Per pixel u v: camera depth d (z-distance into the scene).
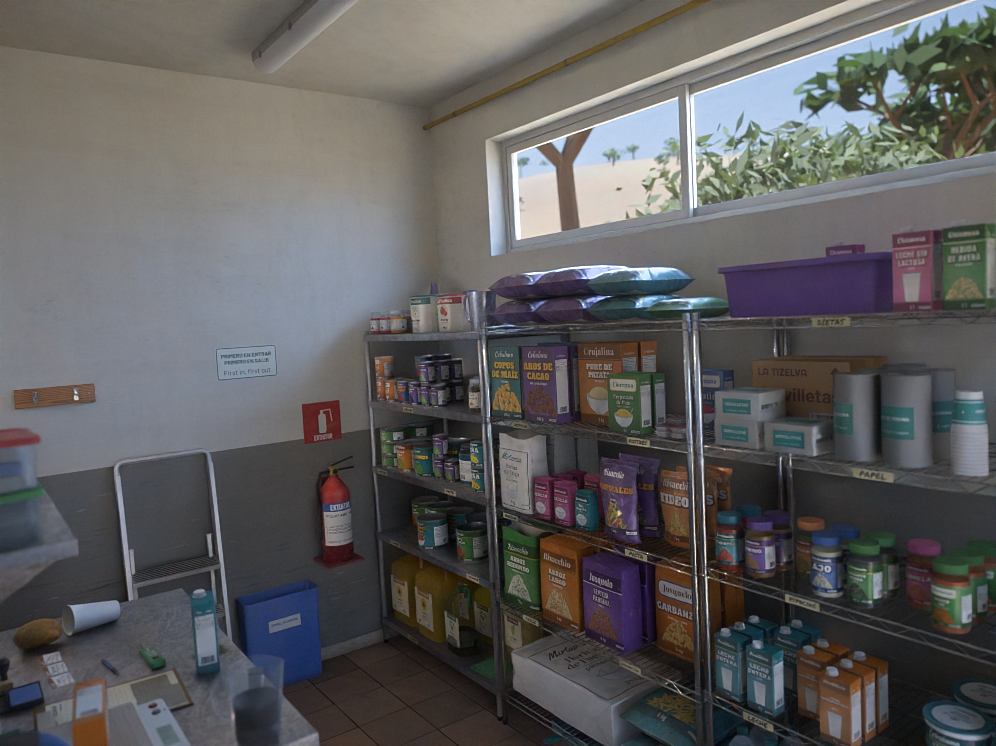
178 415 3.505
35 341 3.157
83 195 3.249
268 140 3.725
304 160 3.839
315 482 3.918
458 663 3.526
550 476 3.108
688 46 2.795
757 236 2.627
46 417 3.188
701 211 2.970
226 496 3.646
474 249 4.028
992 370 2.068
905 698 2.340
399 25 3.066
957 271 1.663
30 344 3.147
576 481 3.009
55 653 2.091
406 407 3.714
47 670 1.986
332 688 3.658
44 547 1.310
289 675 3.704
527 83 3.497
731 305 2.206
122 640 2.158
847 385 1.905
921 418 1.791
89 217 3.265
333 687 3.667
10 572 1.345
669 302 2.367
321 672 3.812
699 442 2.262
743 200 2.811
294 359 3.834
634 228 3.221
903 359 2.259
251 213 3.684
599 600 2.712
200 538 3.578
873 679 2.023
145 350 3.413
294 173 3.809
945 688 2.240
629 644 2.648
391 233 4.147
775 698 2.151
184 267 3.504
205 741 1.602
